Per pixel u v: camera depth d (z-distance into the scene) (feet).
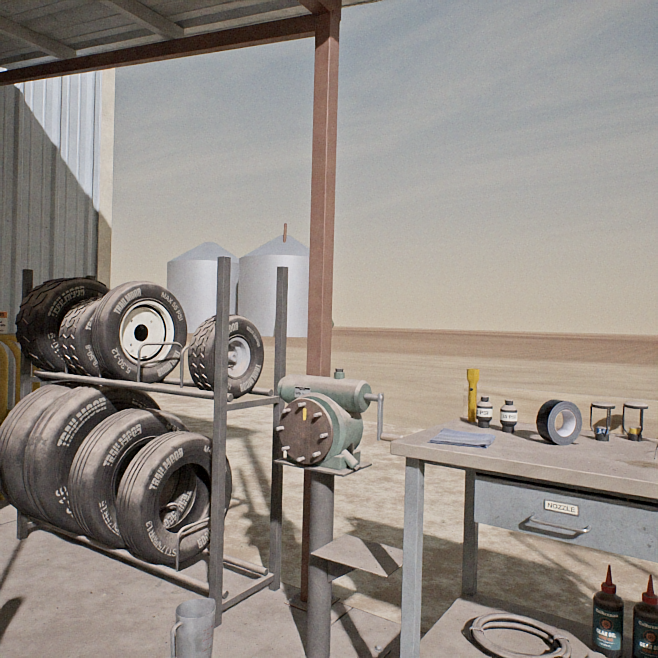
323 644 6.541
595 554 10.050
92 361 9.190
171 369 9.507
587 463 4.570
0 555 9.323
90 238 15.886
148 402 10.165
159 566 8.227
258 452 17.320
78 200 15.643
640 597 8.455
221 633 7.158
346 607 7.905
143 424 8.893
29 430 9.222
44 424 8.821
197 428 20.969
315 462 6.226
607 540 4.343
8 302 14.136
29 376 10.042
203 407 26.187
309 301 7.959
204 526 8.852
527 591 8.551
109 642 6.892
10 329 14.173
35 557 9.281
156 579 8.607
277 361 8.318
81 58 11.222
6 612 7.528
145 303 9.086
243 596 7.746
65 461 8.865
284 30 8.318
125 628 7.215
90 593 8.112
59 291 9.635
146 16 9.223
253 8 8.897
